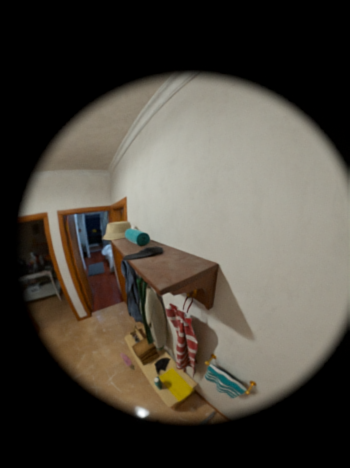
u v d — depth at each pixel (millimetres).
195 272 352
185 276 329
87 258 4749
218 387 416
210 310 495
